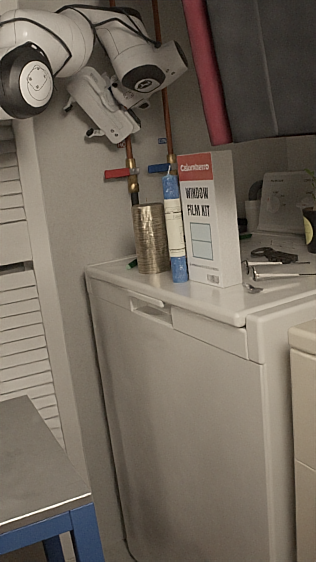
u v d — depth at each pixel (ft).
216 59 2.145
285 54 2.152
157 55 3.590
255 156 5.549
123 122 4.197
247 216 5.423
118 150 4.769
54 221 4.568
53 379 4.141
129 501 4.688
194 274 3.348
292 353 2.340
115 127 4.238
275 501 2.742
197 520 3.541
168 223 3.292
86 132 4.369
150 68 3.544
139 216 3.643
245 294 2.929
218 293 3.014
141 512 4.477
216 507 3.261
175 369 3.357
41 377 4.132
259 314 2.557
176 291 3.164
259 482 2.778
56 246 4.609
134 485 4.479
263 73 2.075
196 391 3.178
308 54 2.180
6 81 2.433
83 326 4.845
